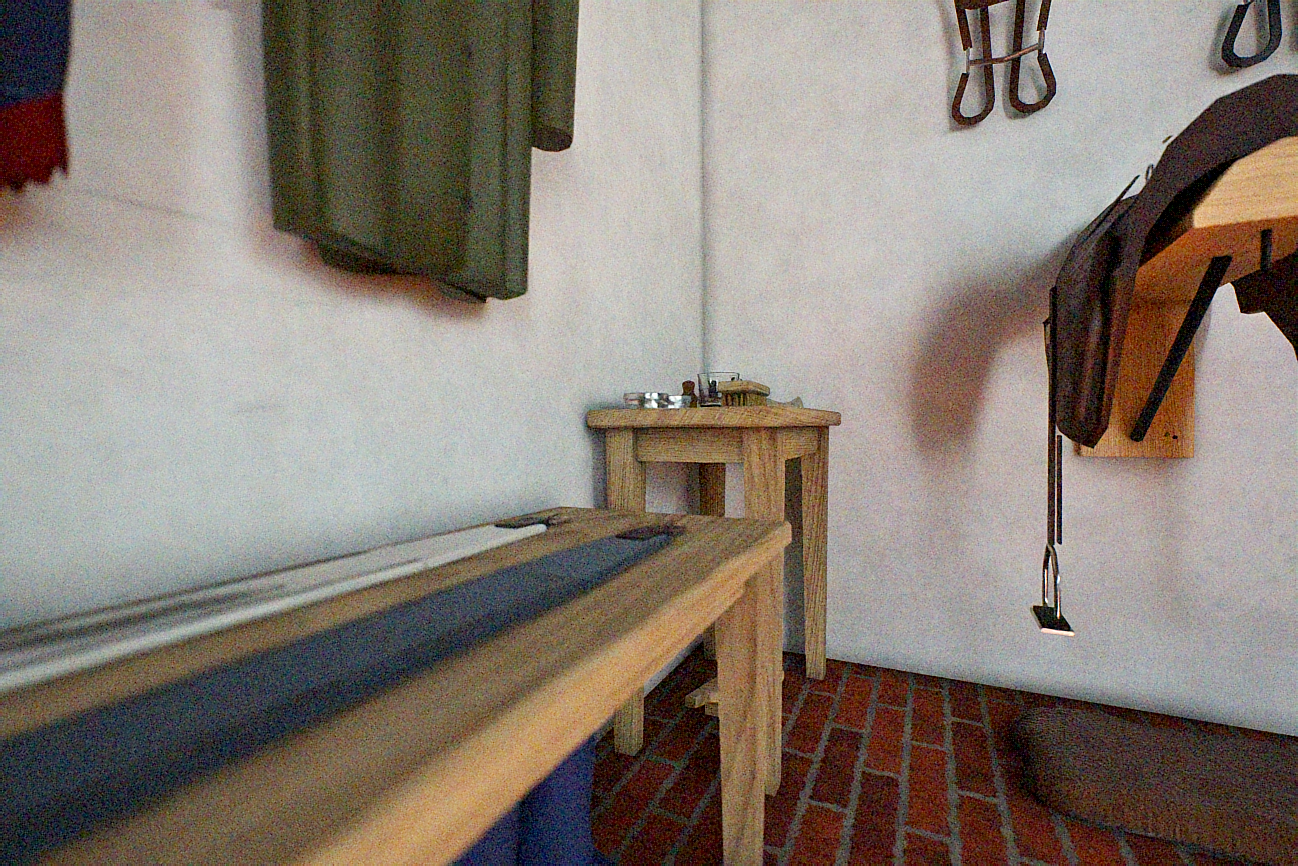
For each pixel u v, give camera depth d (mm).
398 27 554
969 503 1289
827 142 1411
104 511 426
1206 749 933
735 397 949
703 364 1560
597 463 1060
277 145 472
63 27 341
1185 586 1126
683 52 1434
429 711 260
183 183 472
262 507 527
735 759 729
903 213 1339
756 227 1494
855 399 1393
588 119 1033
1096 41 1173
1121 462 1167
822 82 1414
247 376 516
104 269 426
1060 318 1011
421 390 693
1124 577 1168
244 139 514
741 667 721
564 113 743
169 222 463
